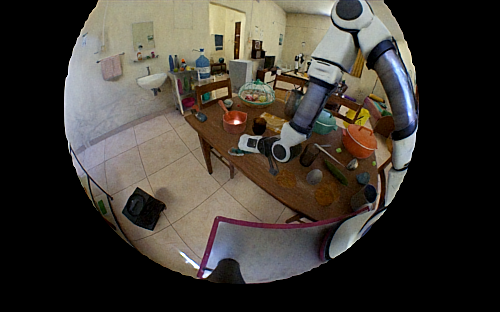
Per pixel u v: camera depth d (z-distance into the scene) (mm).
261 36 3327
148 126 1678
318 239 147
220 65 4686
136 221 391
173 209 755
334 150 548
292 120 292
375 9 932
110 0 517
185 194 906
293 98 784
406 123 60
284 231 189
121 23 922
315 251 114
